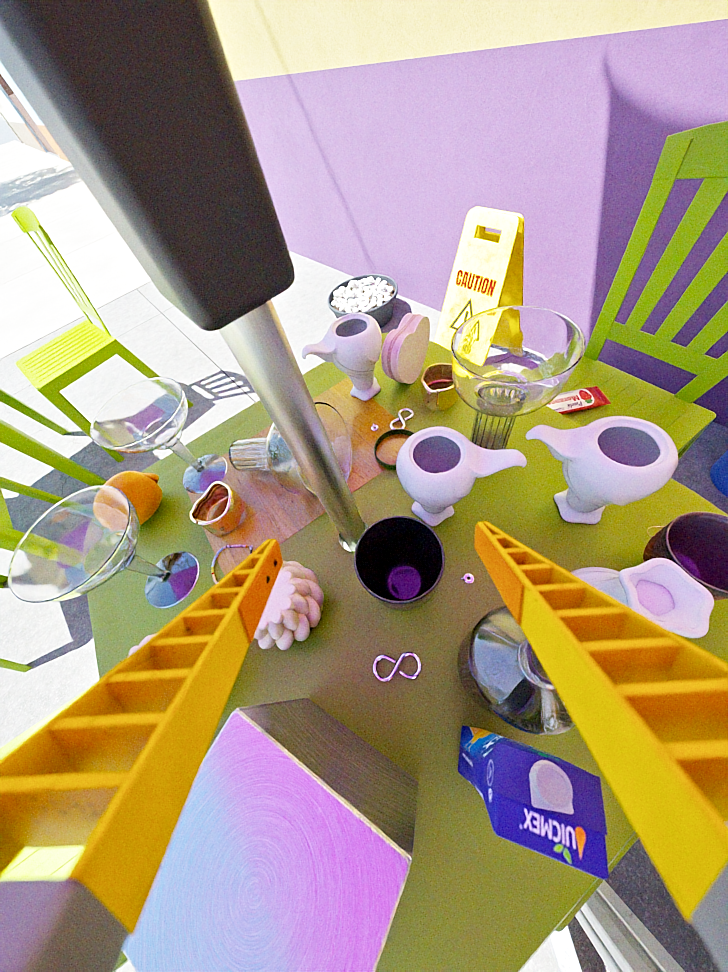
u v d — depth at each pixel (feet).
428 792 0.884
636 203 3.183
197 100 0.310
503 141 3.672
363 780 0.684
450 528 1.278
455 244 4.926
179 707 0.218
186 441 5.341
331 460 0.846
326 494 0.944
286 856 0.528
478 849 0.813
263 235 0.413
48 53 0.248
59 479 5.395
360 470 1.505
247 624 0.326
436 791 0.883
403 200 5.123
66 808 0.184
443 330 4.544
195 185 0.344
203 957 0.486
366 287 6.058
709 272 2.052
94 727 0.210
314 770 0.599
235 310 0.446
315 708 0.986
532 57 3.089
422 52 3.717
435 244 5.190
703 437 3.773
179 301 0.417
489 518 1.272
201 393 5.981
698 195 1.951
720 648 0.940
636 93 2.764
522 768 0.498
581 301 4.109
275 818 0.555
